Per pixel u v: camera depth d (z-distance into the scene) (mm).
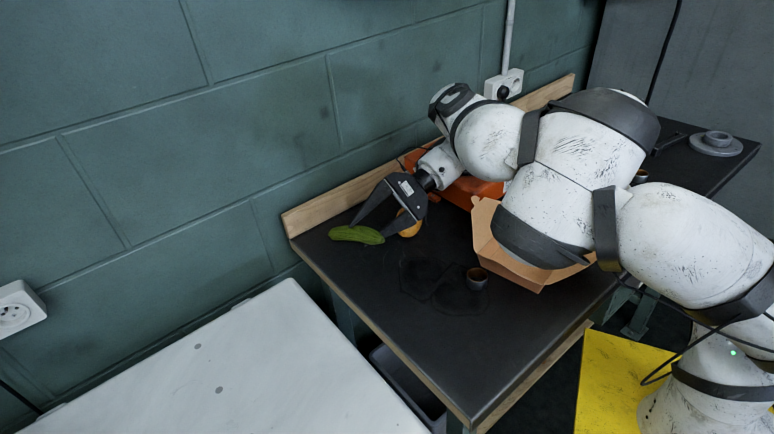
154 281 866
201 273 928
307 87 887
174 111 744
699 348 599
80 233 737
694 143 1183
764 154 1266
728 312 428
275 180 941
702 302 436
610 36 1455
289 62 837
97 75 652
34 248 704
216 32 729
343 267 921
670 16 1296
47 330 777
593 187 433
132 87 688
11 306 703
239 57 772
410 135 1152
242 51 771
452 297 829
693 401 627
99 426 690
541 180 452
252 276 1023
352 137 1026
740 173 1334
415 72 1061
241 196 905
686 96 1356
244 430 664
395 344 754
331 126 971
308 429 656
